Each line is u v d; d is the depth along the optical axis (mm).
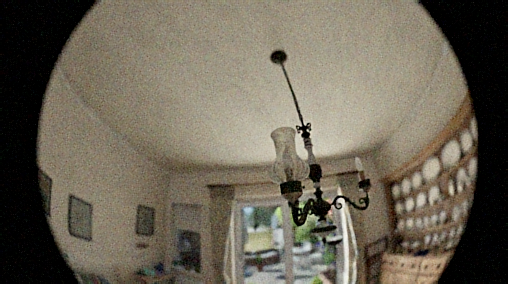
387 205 1774
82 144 715
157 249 1783
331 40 661
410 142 1235
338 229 2021
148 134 1509
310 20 556
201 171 2684
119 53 500
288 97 1180
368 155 2345
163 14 410
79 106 580
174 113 1255
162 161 2267
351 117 1389
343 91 1070
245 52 794
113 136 1315
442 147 535
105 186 1086
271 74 967
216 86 1040
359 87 996
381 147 2019
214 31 628
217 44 717
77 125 597
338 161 2426
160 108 1159
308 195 2354
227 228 2016
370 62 733
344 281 1384
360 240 1554
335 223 2094
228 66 886
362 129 1591
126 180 1538
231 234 2073
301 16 540
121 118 1143
